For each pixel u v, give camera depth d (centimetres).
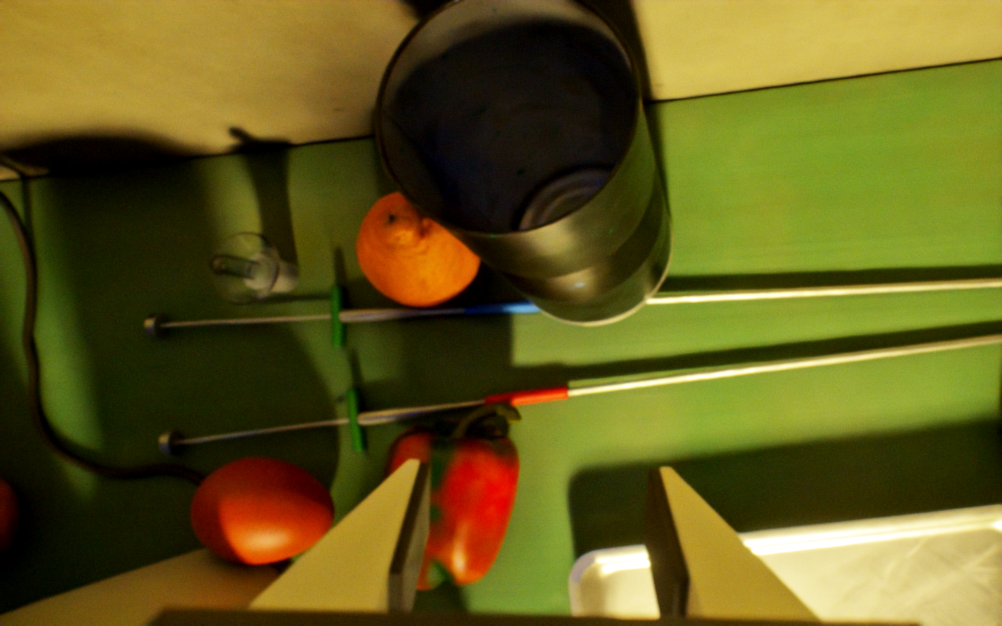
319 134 53.6
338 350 52.6
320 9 36.9
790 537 44.5
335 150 54.4
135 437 54.0
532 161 48.1
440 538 43.2
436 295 47.7
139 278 55.5
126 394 54.5
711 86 49.9
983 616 44.5
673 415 48.8
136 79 43.0
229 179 55.3
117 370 54.8
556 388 49.3
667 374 49.1
